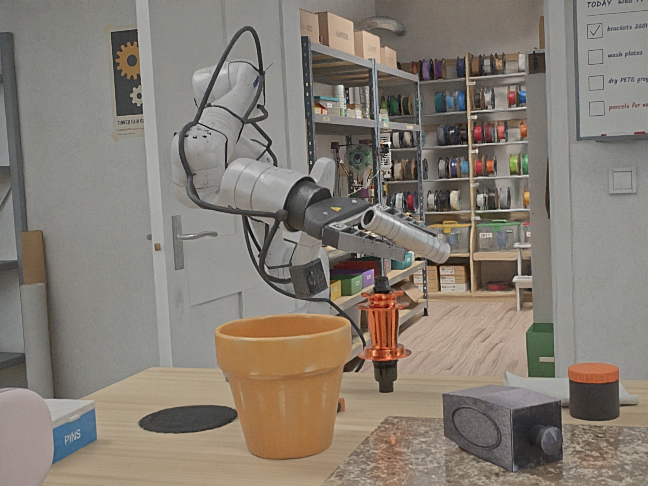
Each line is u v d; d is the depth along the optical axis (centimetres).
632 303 292.9
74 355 365.2
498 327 643.2
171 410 112.4
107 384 361.4
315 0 658.0
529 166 461.6
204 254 263.3
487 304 746.9
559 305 299.4
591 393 99.1
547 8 292.7
